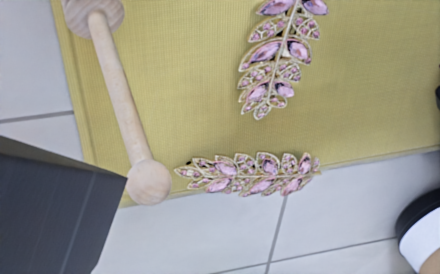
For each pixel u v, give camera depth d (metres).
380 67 0.343
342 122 0.365
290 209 0.410
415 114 0.378
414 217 0.435
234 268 0.438
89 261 0.067
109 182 0.061
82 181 0.053
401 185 0.427
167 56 0.298
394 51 0.338
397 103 0.367
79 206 0.055
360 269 0.488
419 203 0.437
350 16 0.313
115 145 0.327
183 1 0.280
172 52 0.297
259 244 0.427
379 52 0.335
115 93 0.211
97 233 0.065
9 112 0.296
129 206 0.362
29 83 0.288
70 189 0.051
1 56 0.275
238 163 0.362
